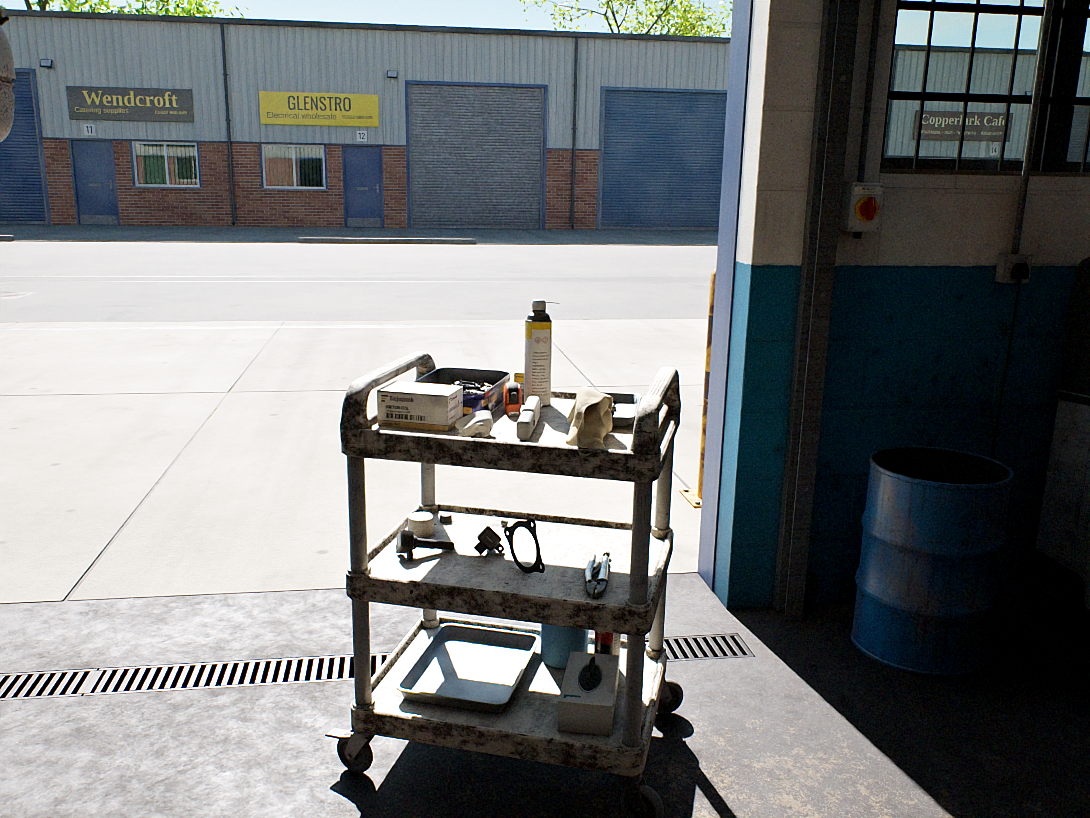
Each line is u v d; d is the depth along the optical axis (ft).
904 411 9.840
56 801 6.865
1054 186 9.466
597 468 6.087
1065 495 9.530
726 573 10.103
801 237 9.219
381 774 7.237
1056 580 9.638
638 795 6.597
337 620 9.729
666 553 7.214
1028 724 8.055
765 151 8.961
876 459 9.349
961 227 9.431
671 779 7.235
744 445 9.676
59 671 8.648
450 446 6.301
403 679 7.296
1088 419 9.189
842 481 9.935
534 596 6.424
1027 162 9.263
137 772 7.212
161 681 8.510
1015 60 9.192
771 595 10.152
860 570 9.293
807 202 9.100
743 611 10.086
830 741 7.762
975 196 9.371
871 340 9.596
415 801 6.931
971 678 8.792
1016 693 8.544
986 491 8.377
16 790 6.980
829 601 10.274
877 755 7.582
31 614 9.749
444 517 7.886
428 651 7.807
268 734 7.730
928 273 9.502
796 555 9.679
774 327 9.408
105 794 6.952
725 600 10.152
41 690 8.382
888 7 8.792
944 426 9.949
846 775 7.319
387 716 6.933
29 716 7.928
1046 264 9.673
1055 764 7.503
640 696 6.472
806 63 8.812
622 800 6.693
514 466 6.223
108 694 8.288
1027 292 9.708
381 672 7.533
